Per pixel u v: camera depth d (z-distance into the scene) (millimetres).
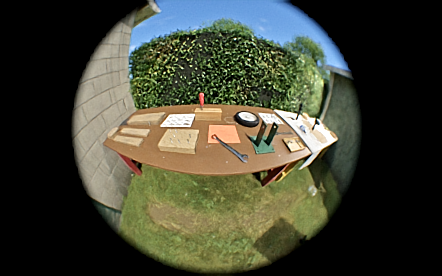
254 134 526
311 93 783
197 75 794
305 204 357
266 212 518
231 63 694
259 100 979
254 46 572
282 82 759
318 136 496
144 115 644
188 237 279
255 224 420
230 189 845
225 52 630
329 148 650
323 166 664
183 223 435
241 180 921
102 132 289
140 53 468
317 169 721
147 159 321
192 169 323
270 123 654
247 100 985
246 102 992
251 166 339
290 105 984
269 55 615
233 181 900
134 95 764
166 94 901
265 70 707
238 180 940
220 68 743
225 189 847
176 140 404
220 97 967
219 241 277
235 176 970
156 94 850
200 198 713
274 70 720
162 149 380
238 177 956
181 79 813
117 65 281
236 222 483
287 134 531
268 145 436
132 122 552
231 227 434
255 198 709
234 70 780
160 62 611
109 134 350
